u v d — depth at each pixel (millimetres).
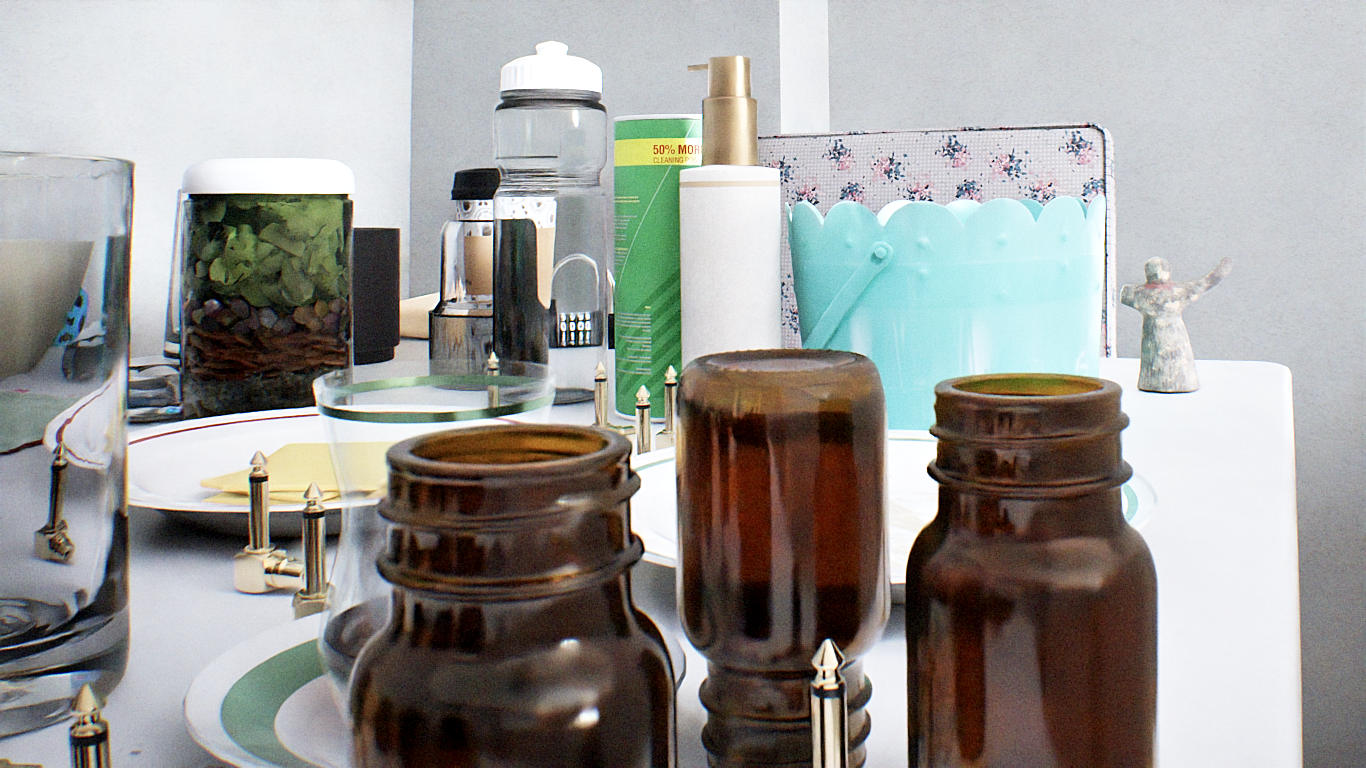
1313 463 1474
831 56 1764
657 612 351
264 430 539
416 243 1796
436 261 1780
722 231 616
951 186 1331
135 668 293
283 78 1579
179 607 343
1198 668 300
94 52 1305
